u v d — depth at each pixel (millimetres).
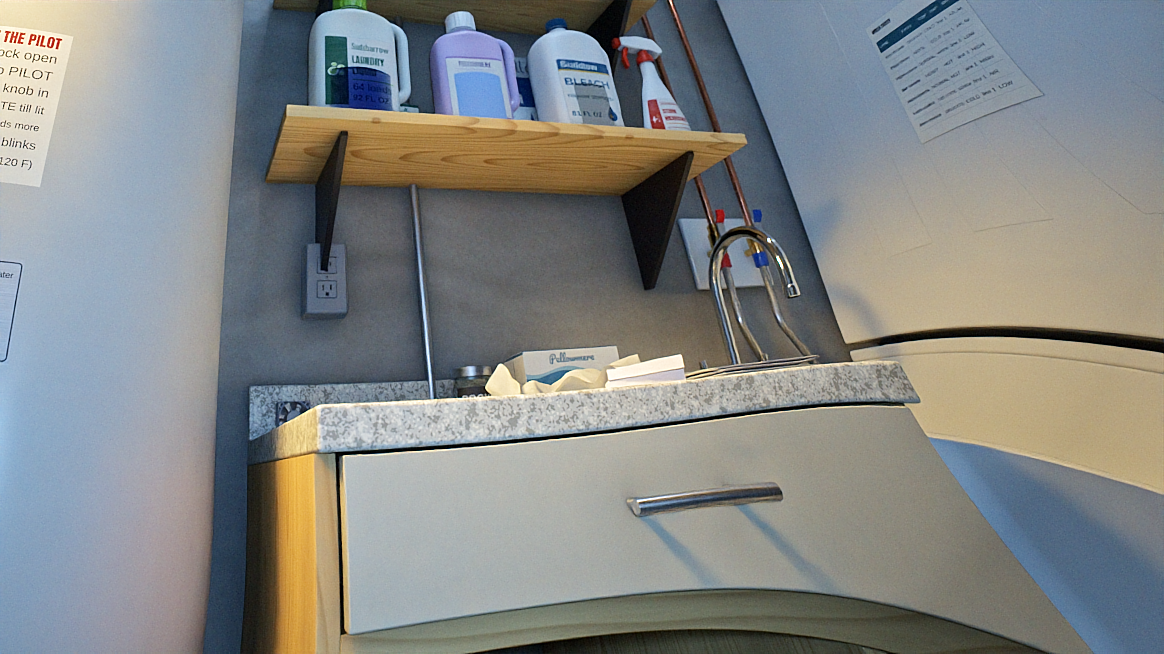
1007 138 1074
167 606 556
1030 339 1054
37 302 574
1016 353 1066
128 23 771
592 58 1323
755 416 601
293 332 1116
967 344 1111
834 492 581
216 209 808
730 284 1325
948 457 678
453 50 1256
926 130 1192
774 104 1566
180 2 846
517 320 1227
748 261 1413
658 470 552
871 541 570
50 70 690
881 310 1237
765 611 536
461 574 475
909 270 1196
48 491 509
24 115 655
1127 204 980
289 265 1176
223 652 863
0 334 545
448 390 1109
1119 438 1009
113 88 720
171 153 745
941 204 1155
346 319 1150
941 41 1182
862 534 571
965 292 1113
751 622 530
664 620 511
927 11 1213
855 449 608
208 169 803
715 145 1238
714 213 1475
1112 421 1010
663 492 543
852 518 575
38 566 489
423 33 1546
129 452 570
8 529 486
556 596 482
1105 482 711
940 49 1182
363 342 1136
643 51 1418
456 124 1099
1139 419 995
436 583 468
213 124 838
